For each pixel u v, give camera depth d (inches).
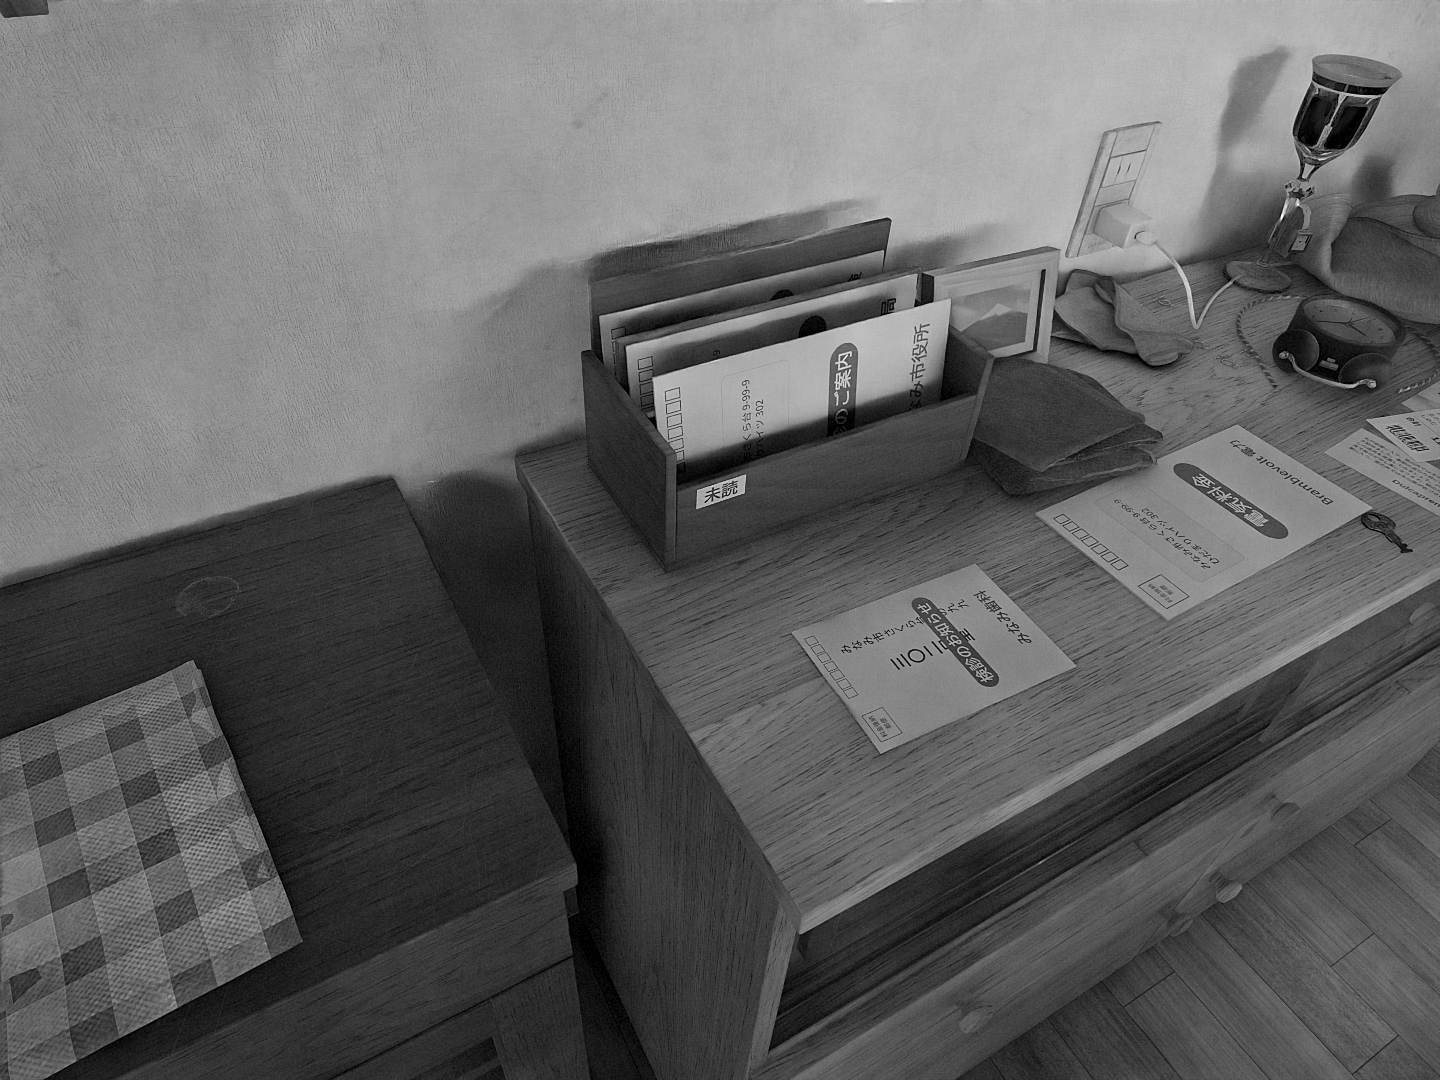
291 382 24.58
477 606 33.10
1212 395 33.17
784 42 25.50
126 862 18.29
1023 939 31.85
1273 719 36.04
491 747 20.75
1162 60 33.05
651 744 25.91
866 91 27.77
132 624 22.89
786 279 27.66
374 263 23.71
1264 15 34.20
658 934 33.16
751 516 25.79
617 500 27.24
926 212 31.99
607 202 25.85
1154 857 34.33
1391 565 27.01
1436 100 43.49
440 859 18.78
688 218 27.46
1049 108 31.82
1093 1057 49.27
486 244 24.87
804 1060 28.24
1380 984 52.72
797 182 28.58
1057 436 28.81
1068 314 35.70
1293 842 51.76
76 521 24.05
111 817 18.97
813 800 20.58
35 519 23.50
